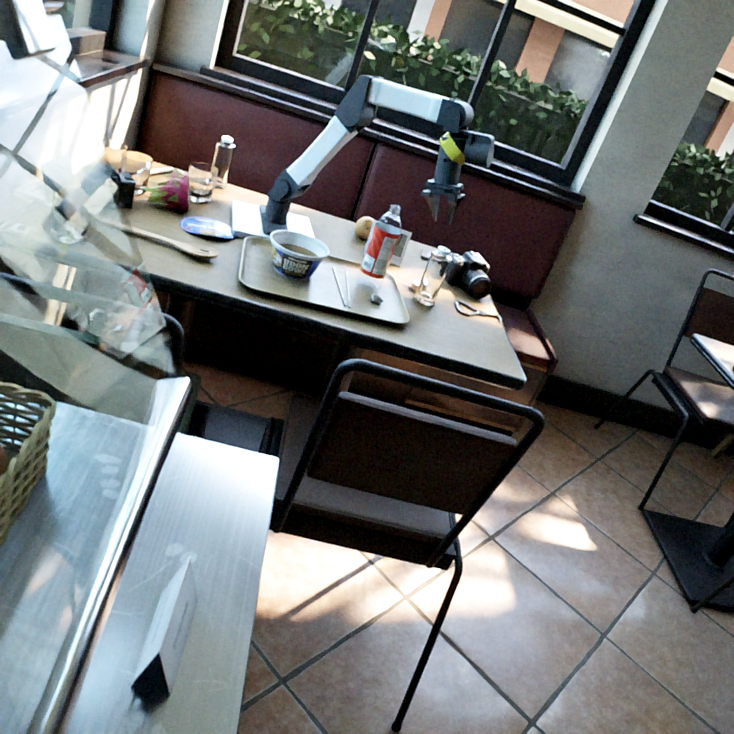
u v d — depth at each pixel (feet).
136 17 6.526
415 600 5.700
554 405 9.880
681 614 6.645
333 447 3.495
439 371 7.726
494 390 7.880
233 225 5.284
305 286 4.827
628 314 9.174
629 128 7.839
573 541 7.152
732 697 5.817
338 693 4.677
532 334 8.120
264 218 5.521
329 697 4.626
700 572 7.258
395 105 4.760
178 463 2.186
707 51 7.364
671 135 7.883
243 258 4.809
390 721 4.610
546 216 8.166
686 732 5.305
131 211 5.011
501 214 8.123
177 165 7.687
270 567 5.495
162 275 4.276
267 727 4.278
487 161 4.646
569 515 7.554
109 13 6.339
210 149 7.630
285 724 4.339
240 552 1.949
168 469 2.146
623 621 6.288
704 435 10.254
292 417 4.841
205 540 1.943
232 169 7.732
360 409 3.271
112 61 6.026
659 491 8.699
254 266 4.837
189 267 4.506
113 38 6.623
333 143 5.061
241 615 1.760
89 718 1.384
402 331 4.742
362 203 8.014
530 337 7.967
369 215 8.071
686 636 6.372
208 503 2.077
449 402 7.957
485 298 5.917
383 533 4.246
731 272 8.857
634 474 8.875
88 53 6.025
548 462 8.416
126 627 1.610
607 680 5.567
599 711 5.246
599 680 5.541
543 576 6.501
